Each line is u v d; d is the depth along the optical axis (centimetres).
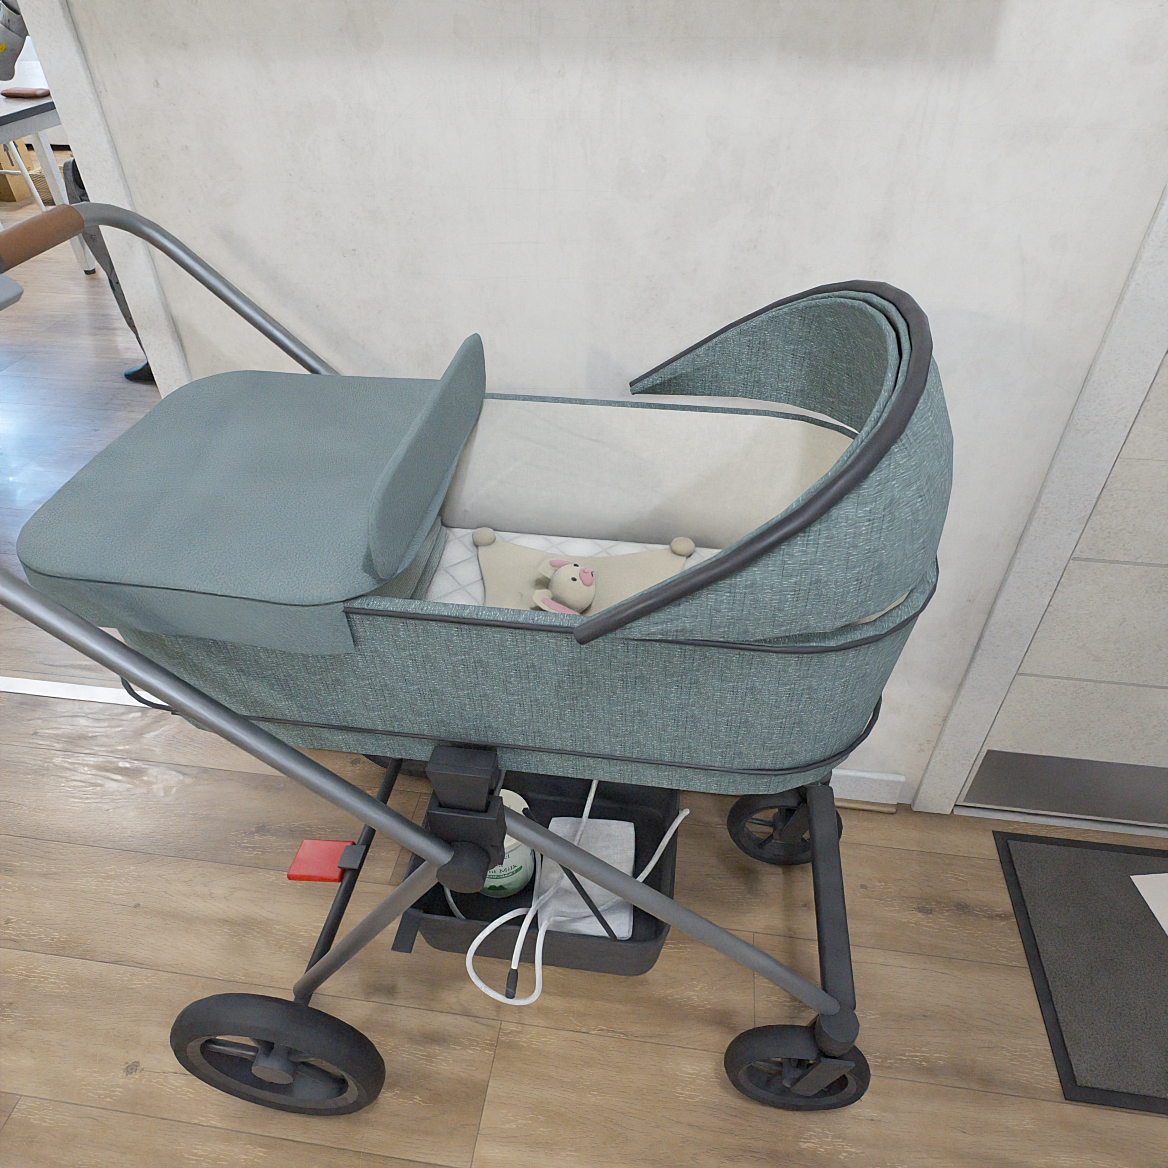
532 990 127.5
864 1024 123.5
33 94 261.2
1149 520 110.2
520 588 91.2
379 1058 105.0
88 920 136.5
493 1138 112.3
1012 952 131.9
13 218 441.1
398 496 67.0
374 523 62.9
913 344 61.2
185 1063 107.1
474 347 85.8
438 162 93.8
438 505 76.0
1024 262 91.9
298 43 88.1
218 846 147.2
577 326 103.8
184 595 67.5
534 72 86.8
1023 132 84.1
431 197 96.3
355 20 86.0
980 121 84.1
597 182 92.8
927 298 95.8
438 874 78.2
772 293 97.9
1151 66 79.3
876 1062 119.5
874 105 84.4
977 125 84.3
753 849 142.0
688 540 96.2
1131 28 77.7
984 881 141.4
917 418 58.5
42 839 148.4
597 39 84.1
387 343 108.9
